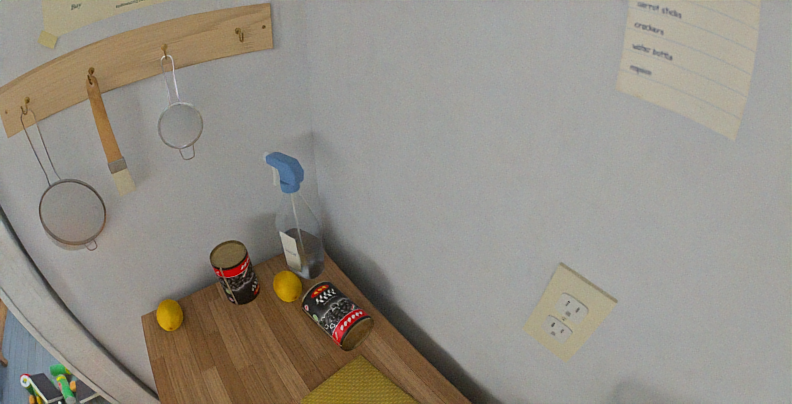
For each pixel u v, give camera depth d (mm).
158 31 338
